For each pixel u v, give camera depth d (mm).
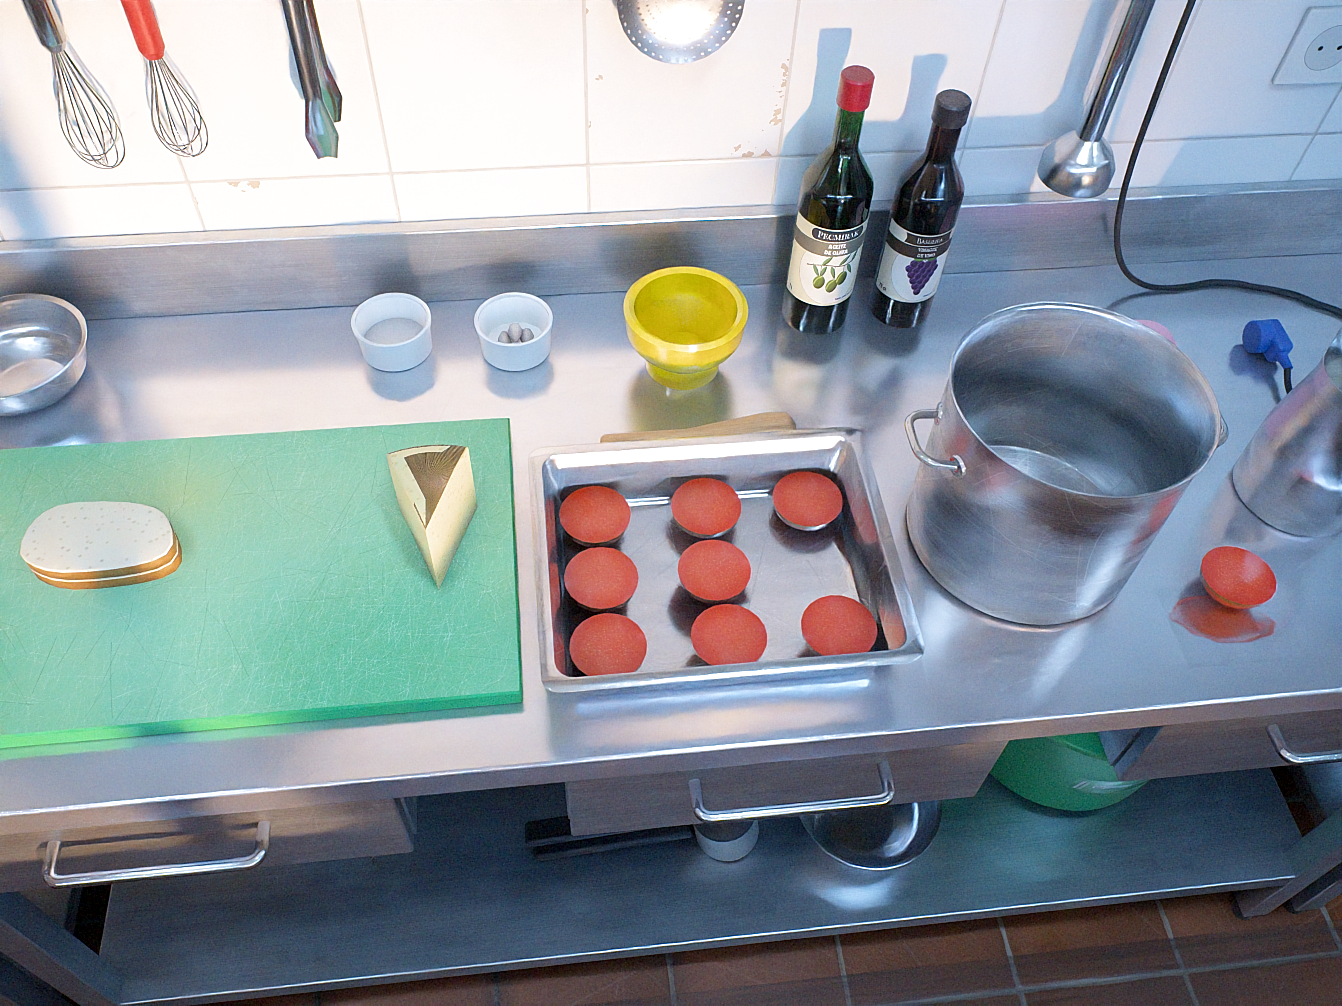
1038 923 1738
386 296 1230
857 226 1157
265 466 1108
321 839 1057
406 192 1189
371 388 1202
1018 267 1347
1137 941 1726
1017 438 1162
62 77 1046
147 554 1004
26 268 1186
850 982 1676
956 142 1114
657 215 1235
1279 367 1265
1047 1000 1669
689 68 1112
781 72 1127
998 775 1635
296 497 1086
